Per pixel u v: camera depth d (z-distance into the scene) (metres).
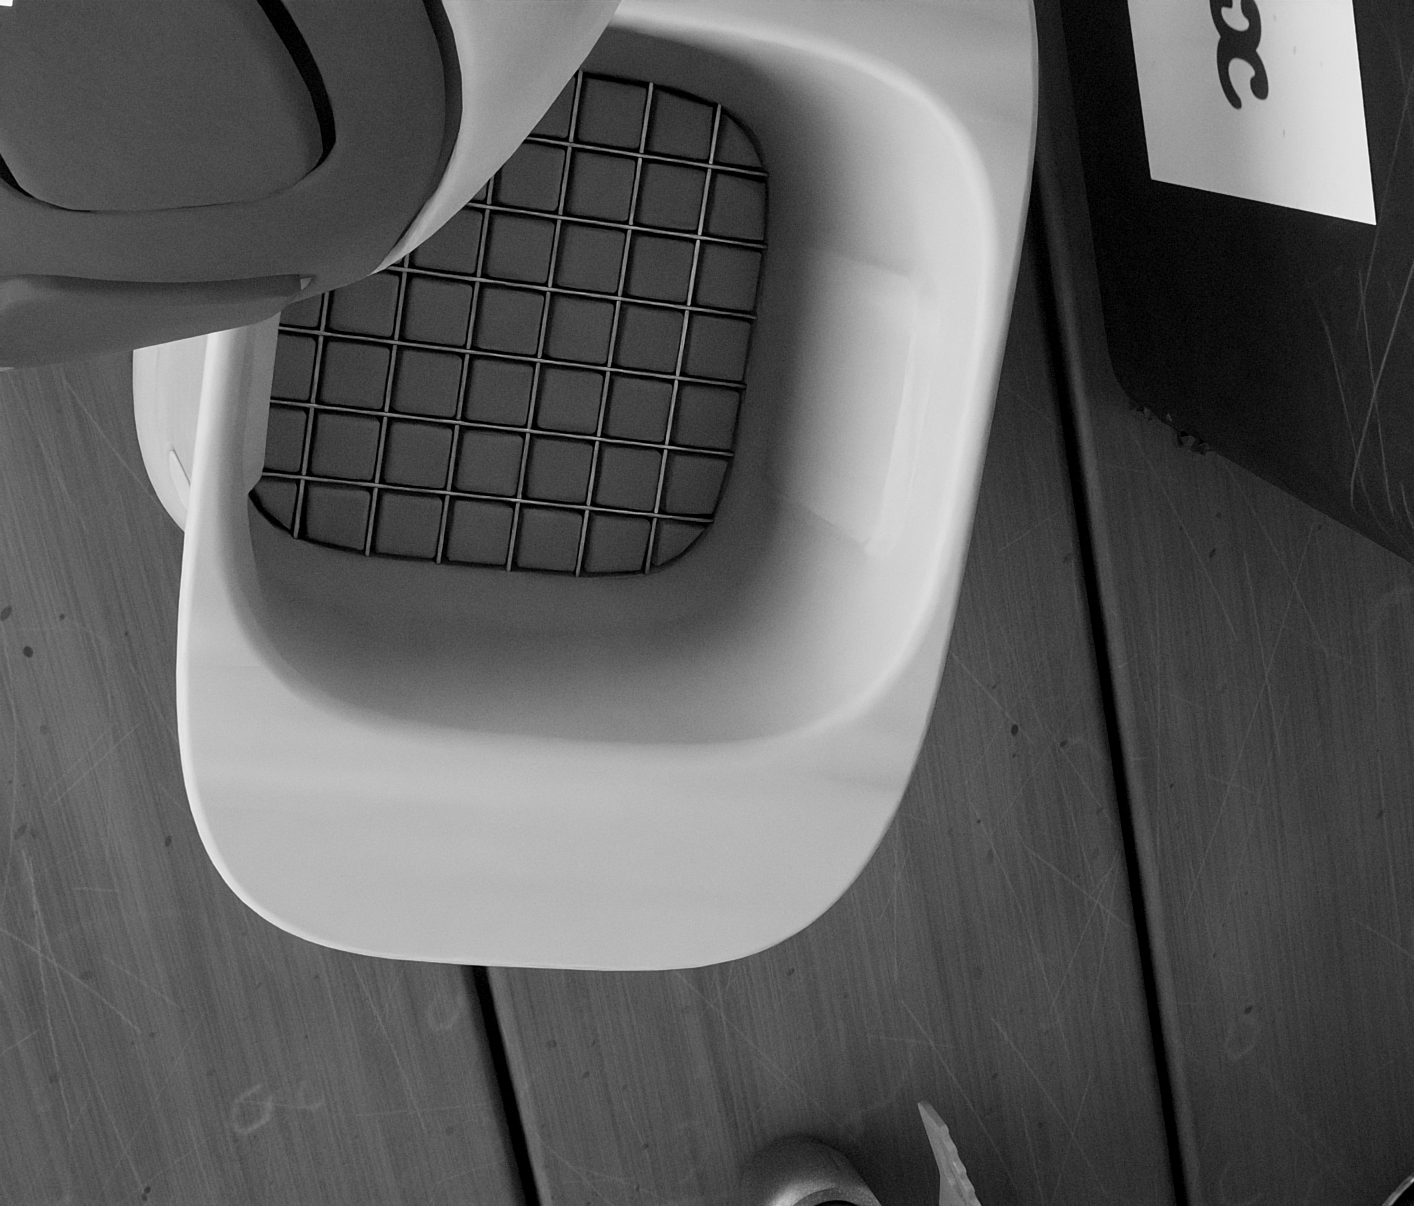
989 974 0.442
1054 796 0.437
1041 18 0.404
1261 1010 0.460
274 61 0.076
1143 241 0.386
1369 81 0.300
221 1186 0.409
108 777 0.388
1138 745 0.440
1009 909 0.440
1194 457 0.430
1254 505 0.436
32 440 0.373
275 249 0.089
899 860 0.431
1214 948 0.454
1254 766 0.448
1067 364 0.421
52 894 0.390
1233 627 0.440
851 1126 0.441
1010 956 0.442
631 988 0.422
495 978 0.415
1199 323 0.372
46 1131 0.398
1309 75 0.315
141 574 0.382
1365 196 0.307
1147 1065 0.456
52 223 0.084
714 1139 0.433
